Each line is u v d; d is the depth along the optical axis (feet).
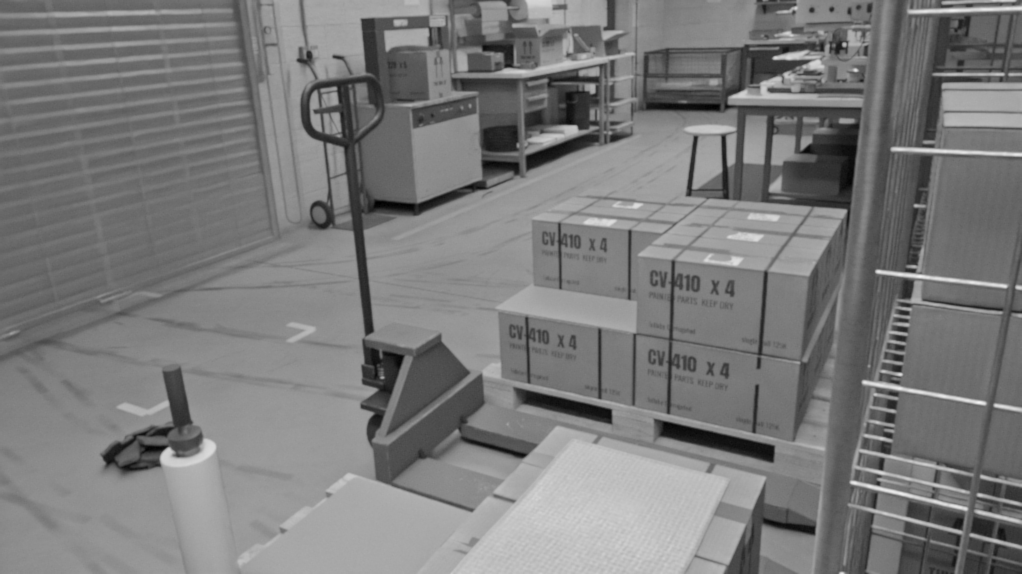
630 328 8.140
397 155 18.189
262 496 7.825
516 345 8.834
